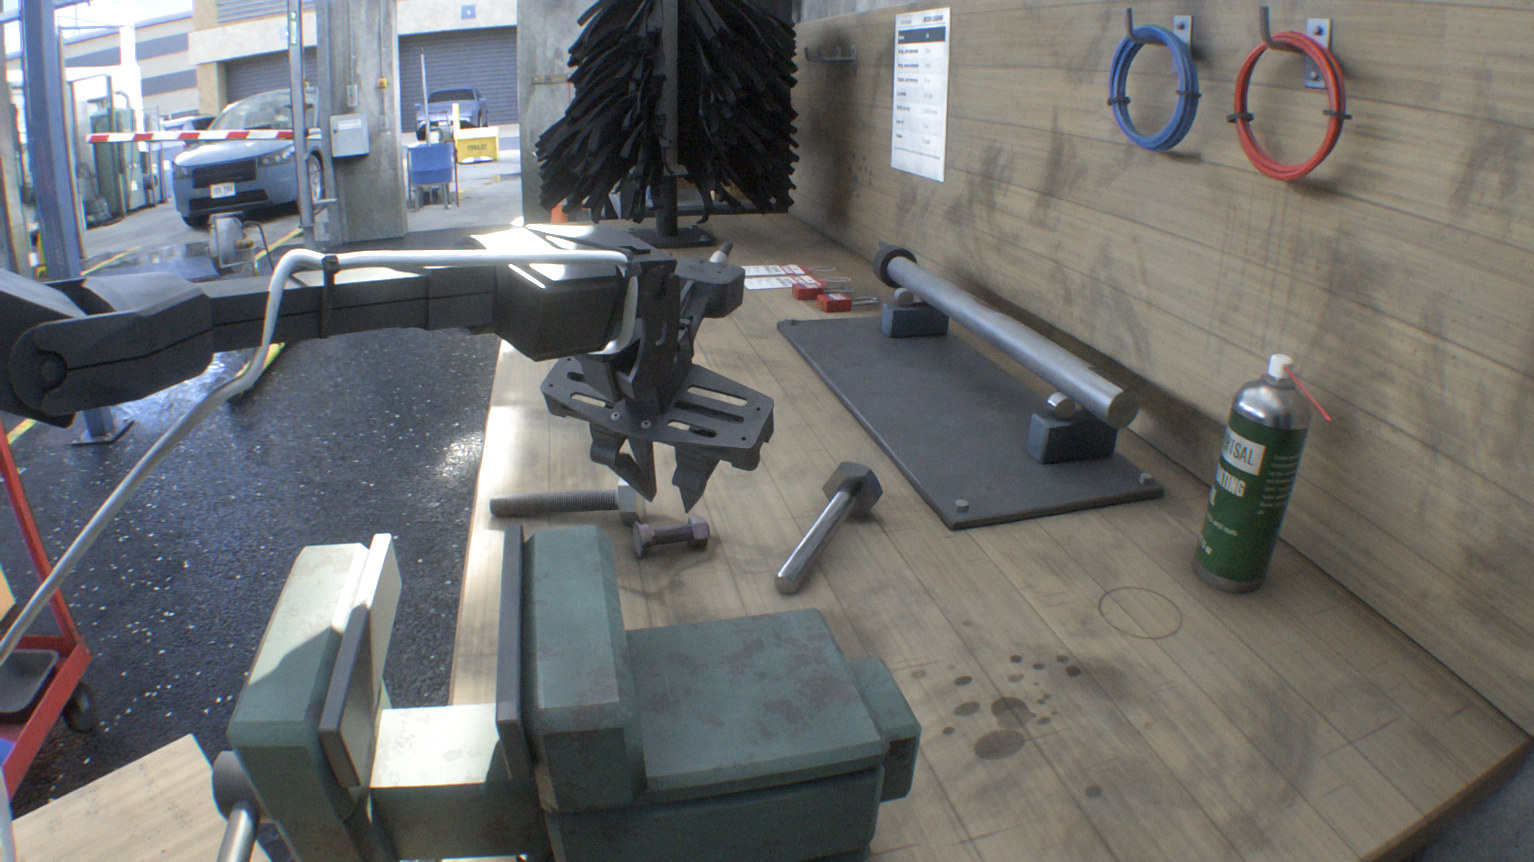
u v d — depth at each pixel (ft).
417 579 6.922
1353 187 1.719
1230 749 1.374
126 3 35.533
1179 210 2.436
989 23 3.454
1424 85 1.432
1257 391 1.747
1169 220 2.494
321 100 20.174
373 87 20.741
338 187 21.522
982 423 2.804
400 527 7.736
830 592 1.940
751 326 3.926
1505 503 1.337
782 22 4.958
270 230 25.388
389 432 9.843
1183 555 2.052
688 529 2.095
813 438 2.756
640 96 4.765
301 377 11.674
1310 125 1.827
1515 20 1.140
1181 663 1.637
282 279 0.868
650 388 1.539
